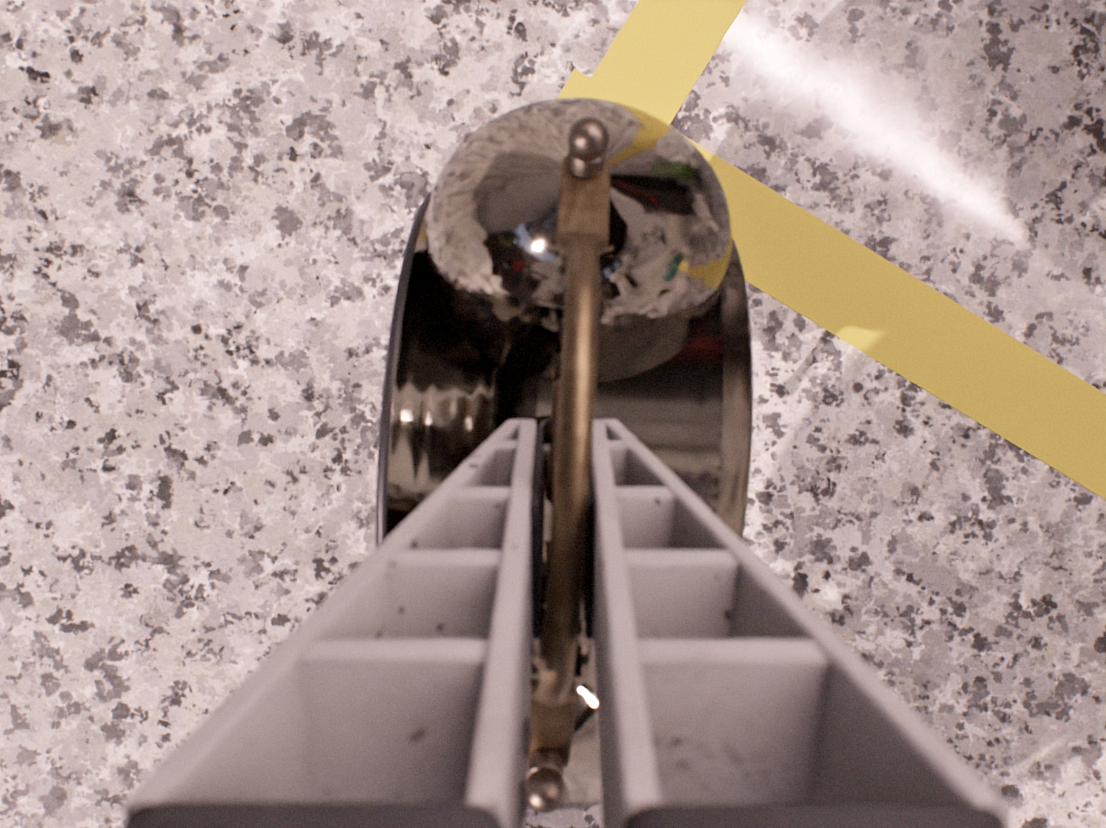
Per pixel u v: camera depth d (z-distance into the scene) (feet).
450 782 0.233
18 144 0.959
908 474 0.983
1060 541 0.988
